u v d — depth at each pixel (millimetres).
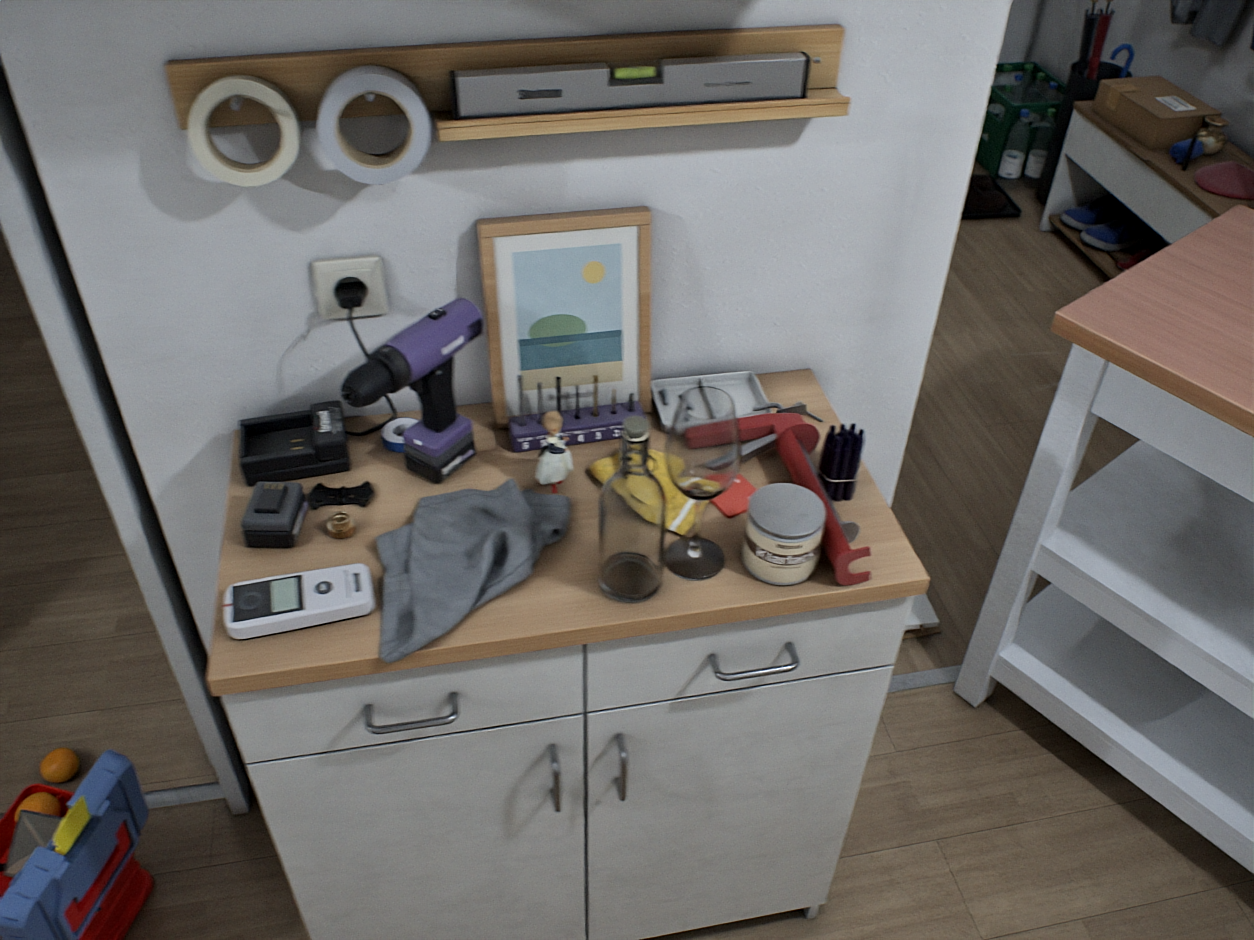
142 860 1888
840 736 1449
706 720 1362
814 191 1369
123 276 1255
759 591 1221
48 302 1256
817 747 1455
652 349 1477
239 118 1148
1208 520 1933
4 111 1146
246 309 1315
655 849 1543
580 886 1568
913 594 1254
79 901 1522
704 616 1203
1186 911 1849
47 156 1149
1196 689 2016
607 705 1301
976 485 2697
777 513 1199
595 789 1412
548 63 1178
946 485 2695
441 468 1335
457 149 1239
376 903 1488
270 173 1152
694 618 1202
